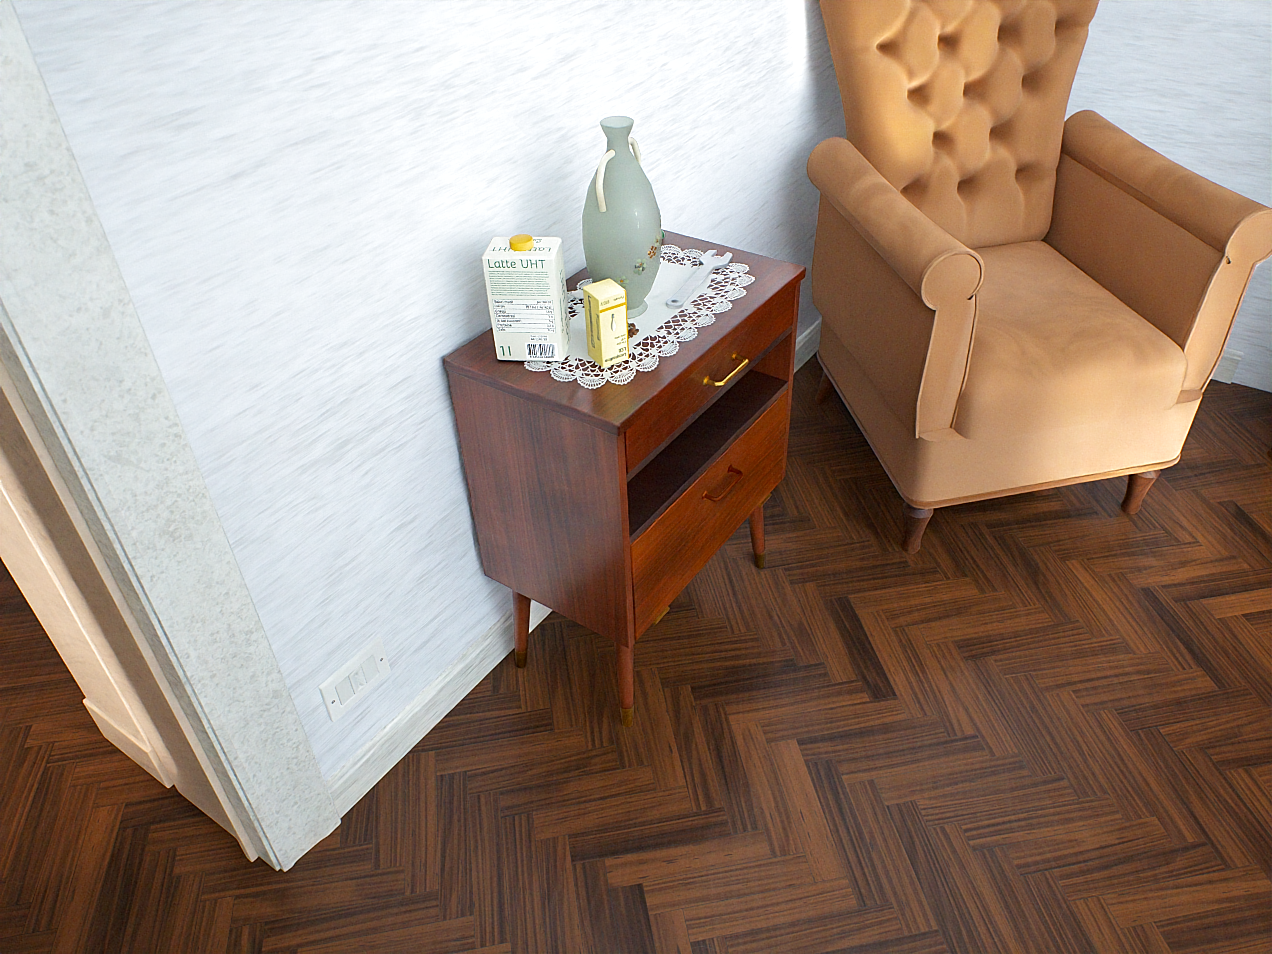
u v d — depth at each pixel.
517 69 1.316
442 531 1.523
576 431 1.281
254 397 1.138
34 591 1.399
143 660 1.195
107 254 0.919
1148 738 1.608
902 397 1.784
